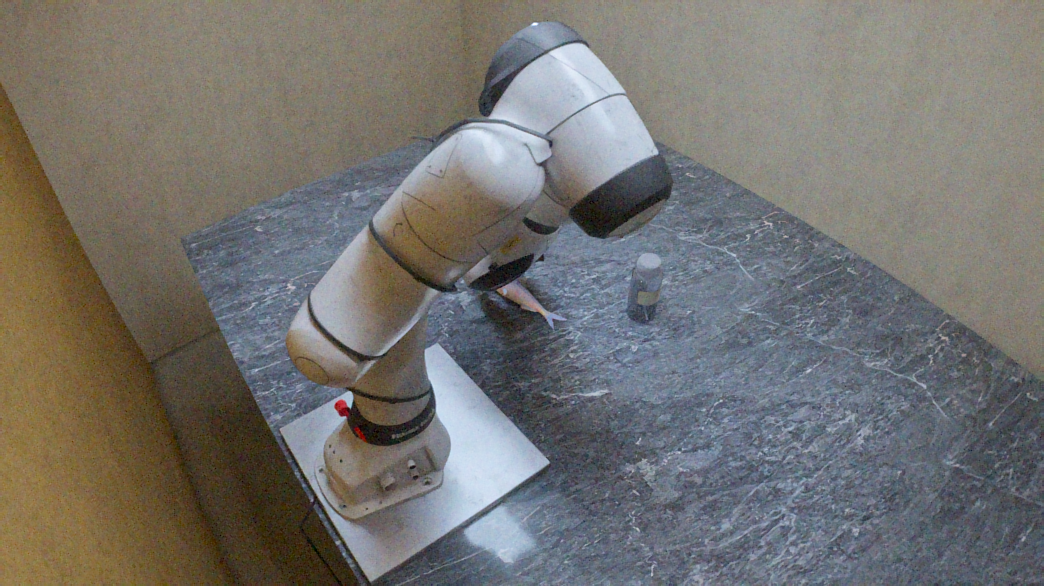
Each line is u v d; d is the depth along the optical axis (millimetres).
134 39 1532
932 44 961
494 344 1111
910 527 795
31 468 643
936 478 855
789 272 1258
